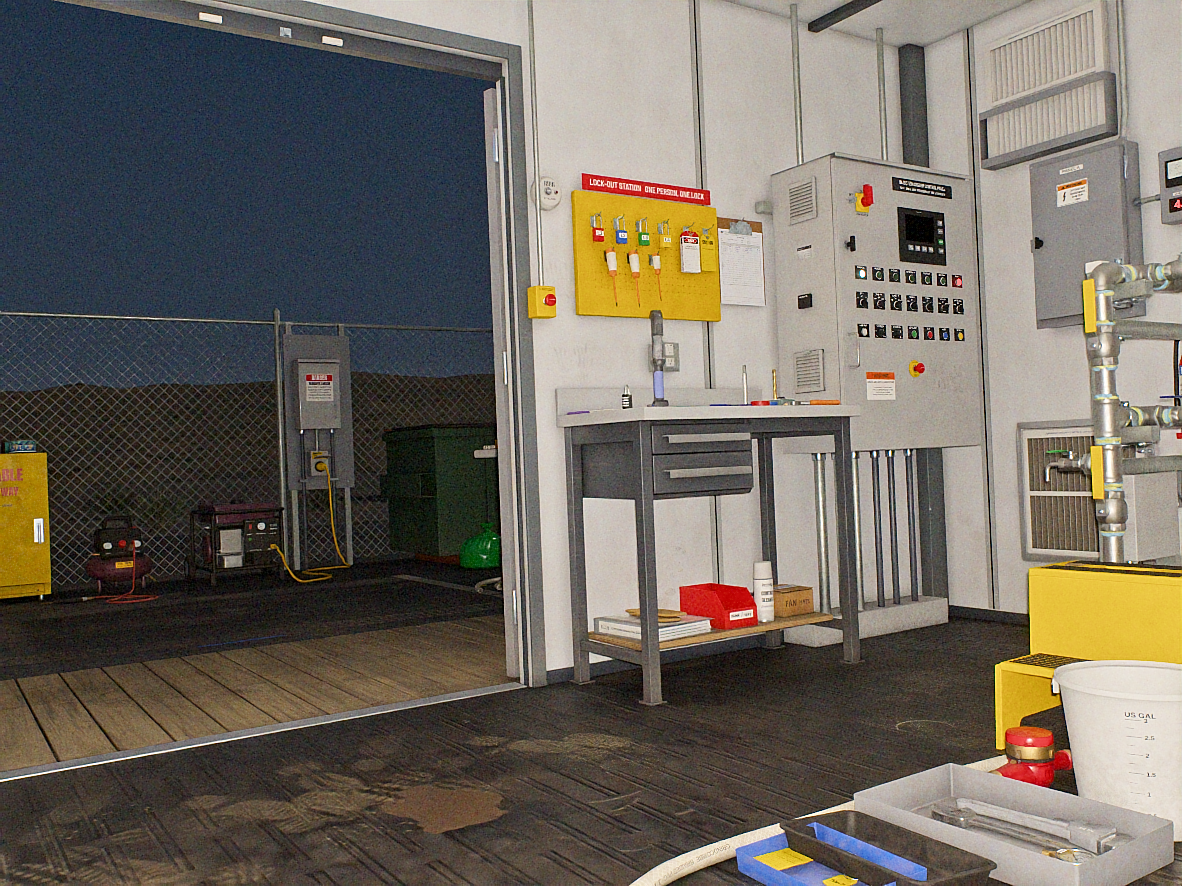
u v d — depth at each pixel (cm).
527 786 235.8
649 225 366.9
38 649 452.1
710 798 222.6
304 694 340.8
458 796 230.5
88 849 207.3
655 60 374.0
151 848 206.4
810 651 378.0
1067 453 278.2
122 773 259.1
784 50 409.5
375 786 240.3
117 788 246.9
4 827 222.4
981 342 427.2
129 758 272.1
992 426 424.1
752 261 394.4
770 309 400.9
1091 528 387.6
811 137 416.1
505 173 340.8
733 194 392.4
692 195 377.7
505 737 278.1
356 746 275.2
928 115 446.3
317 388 754.8
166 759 270.1
